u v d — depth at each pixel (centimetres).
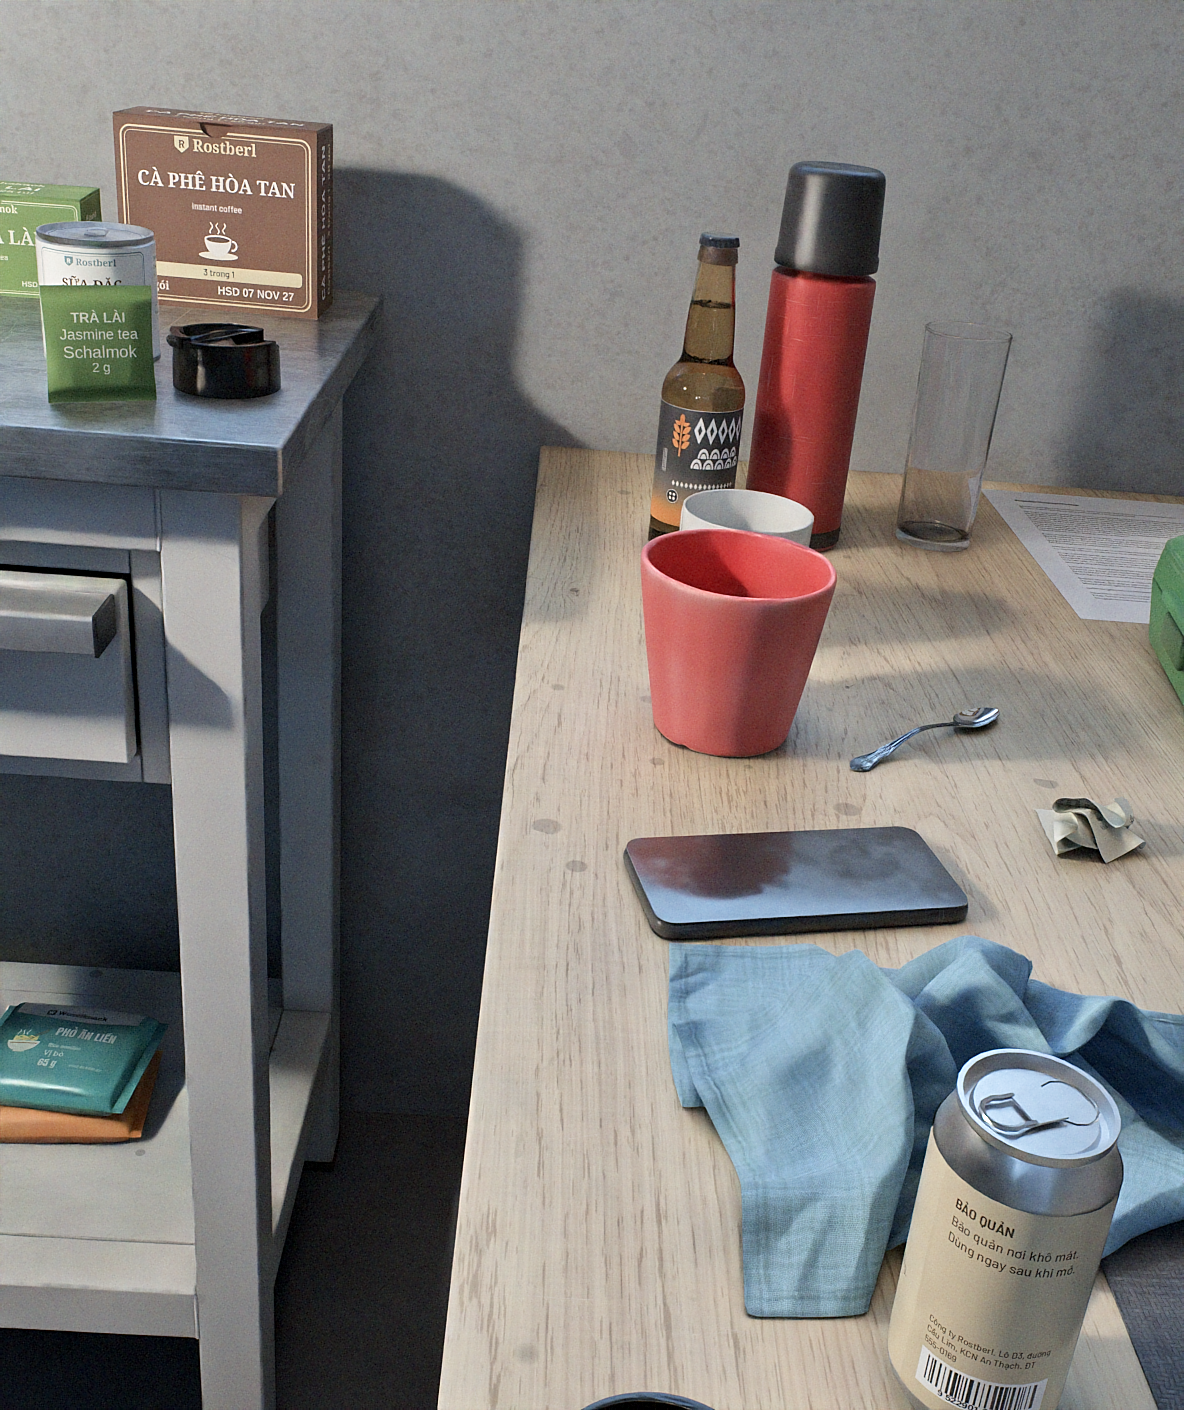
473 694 141.9
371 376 129.2
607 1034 58.4
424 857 149.3
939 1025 54.5
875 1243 47.7
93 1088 124.9
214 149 108.6
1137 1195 50.2
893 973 58.3
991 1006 54.1
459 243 124.6
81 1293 113.6
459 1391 43.1
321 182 111.0
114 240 92.0
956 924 67.6
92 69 118.8
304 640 129.1
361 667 140.6
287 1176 125.3
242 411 89.0
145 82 119.2
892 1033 51.5
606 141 121.4
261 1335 115.6
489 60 118.8
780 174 122.7
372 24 117.6
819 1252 47.4
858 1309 46.8
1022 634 100.5
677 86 119.8
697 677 77.9
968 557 113.9
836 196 101.0
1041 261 125.8
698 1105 54.8
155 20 117.3
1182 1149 53.4
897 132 121.4
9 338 100.1
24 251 110.4
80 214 109.6
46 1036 129.3
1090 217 124.4
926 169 122.6
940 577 109.3
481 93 119.8
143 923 152.2
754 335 128.1
